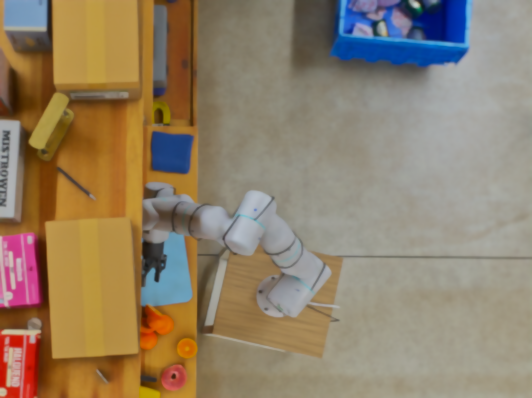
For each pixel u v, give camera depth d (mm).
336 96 3948
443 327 3868
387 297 3879
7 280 2215
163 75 3623
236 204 3912
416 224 3903
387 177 3920
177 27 3852
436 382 3850
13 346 2206
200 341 3866
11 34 2236
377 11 3963
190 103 3826
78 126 2356
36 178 2346
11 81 2349
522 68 3956
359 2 3960
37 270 2258
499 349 3860
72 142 2353
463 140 3931
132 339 2173
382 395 3846
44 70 2368
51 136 2307
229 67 3960
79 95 2306
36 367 2265
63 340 2173
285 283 2737
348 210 3909
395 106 3944
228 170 3924
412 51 3742
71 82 2192
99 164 2348
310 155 3928
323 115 3942
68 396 2302
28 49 2353
